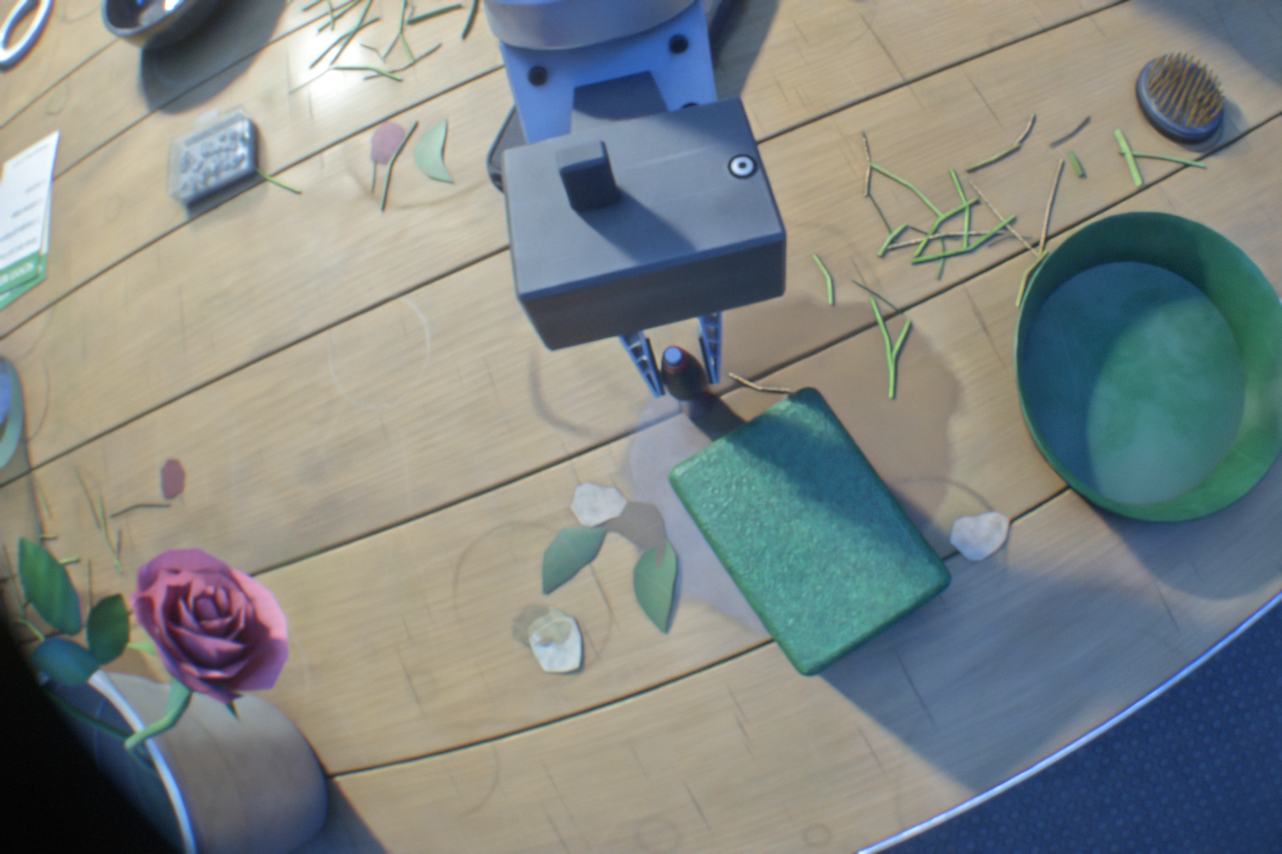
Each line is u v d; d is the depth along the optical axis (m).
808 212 0.464
